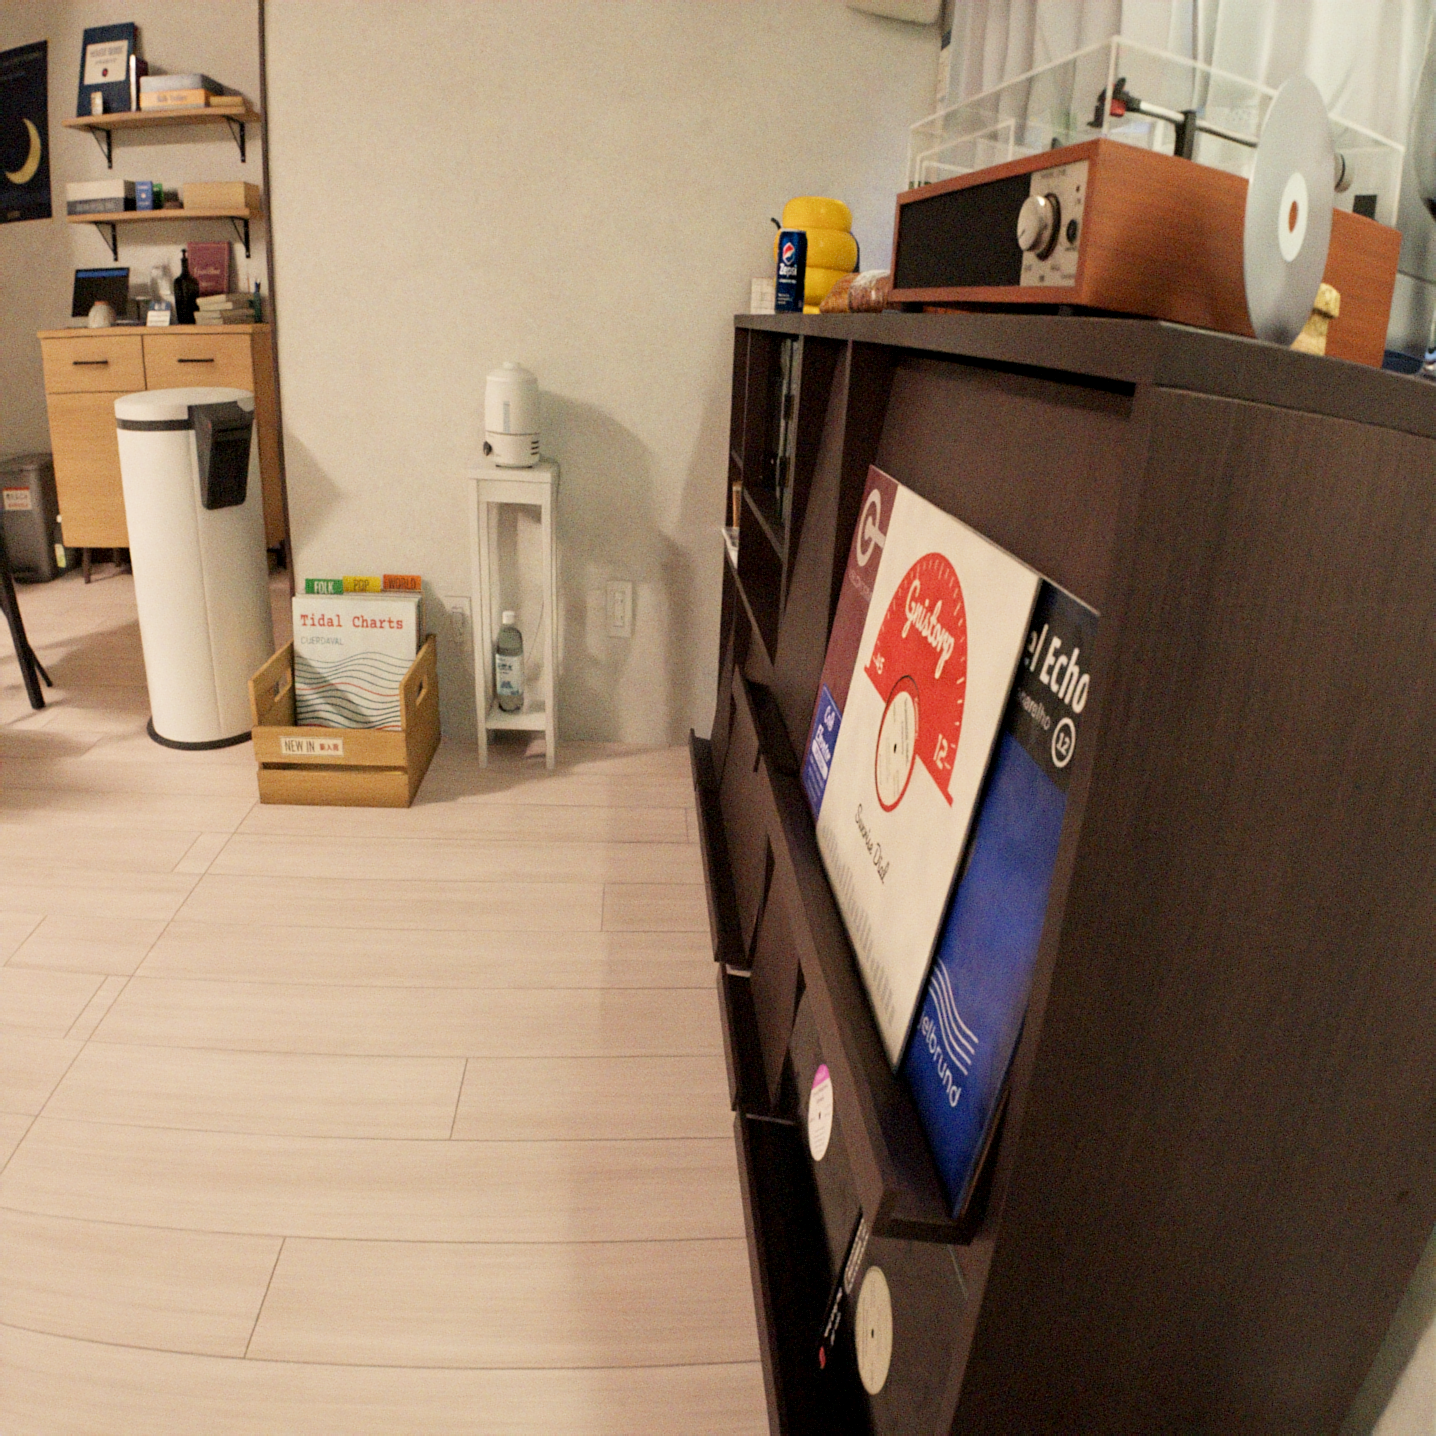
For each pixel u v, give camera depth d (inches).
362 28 69.09
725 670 87.64
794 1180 42.07
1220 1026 19.11
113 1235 38.55
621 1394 35.75
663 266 77.88
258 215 120.61
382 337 77.15
